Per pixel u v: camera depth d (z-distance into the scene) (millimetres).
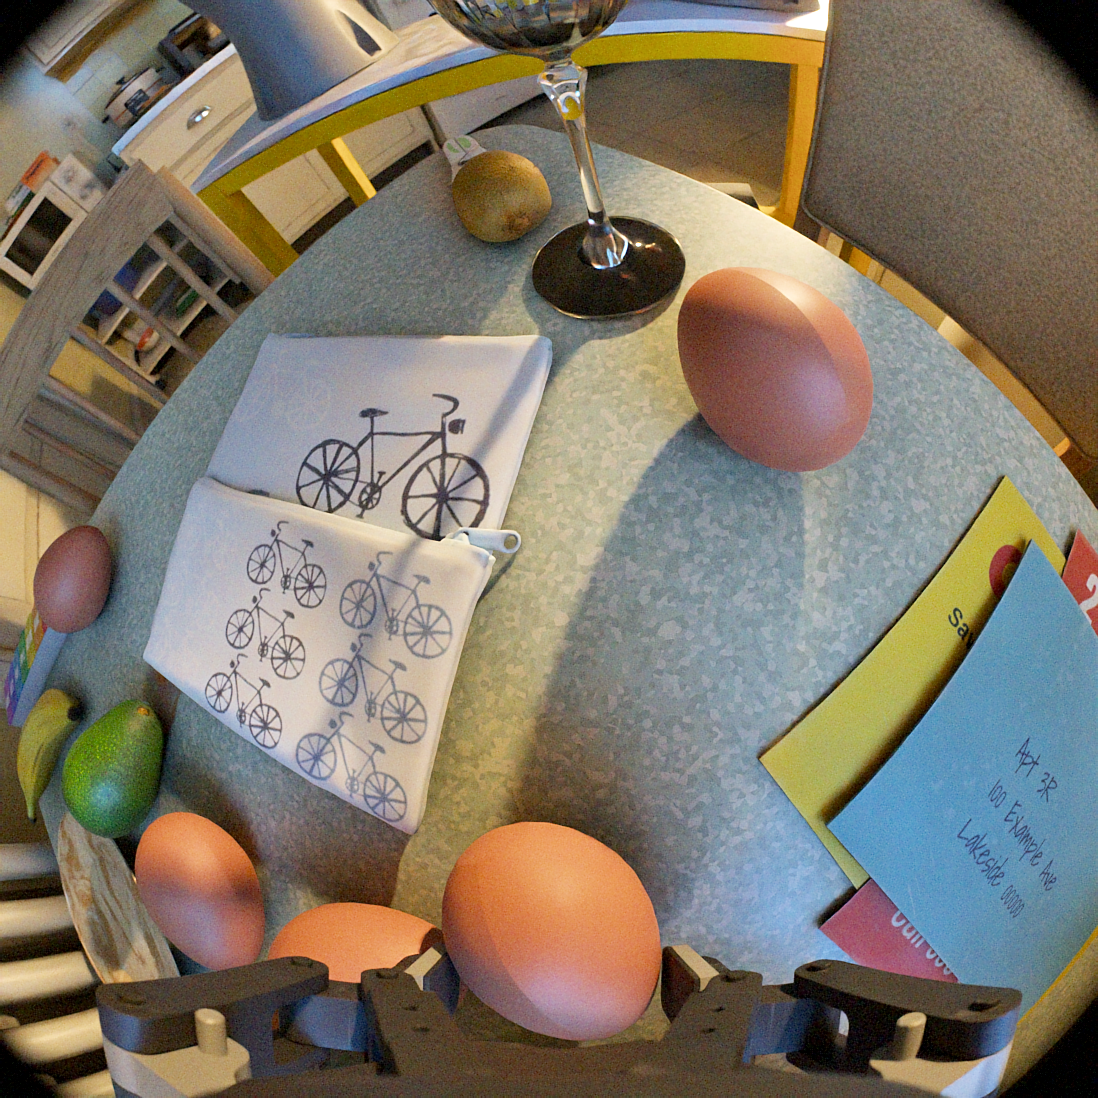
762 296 112
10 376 277
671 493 165
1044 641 105
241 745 186
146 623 225
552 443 182
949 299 299
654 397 176
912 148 217
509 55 330
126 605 236
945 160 200
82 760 150
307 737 160
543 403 187
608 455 175
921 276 311
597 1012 82
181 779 192
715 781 137
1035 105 85
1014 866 86
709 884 128
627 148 1257
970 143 167
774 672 141
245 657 178
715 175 1133
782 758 132
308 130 402
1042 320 215
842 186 313
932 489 138
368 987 66
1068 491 116
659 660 152
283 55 329
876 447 148
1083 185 97
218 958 119
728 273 126
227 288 1673
